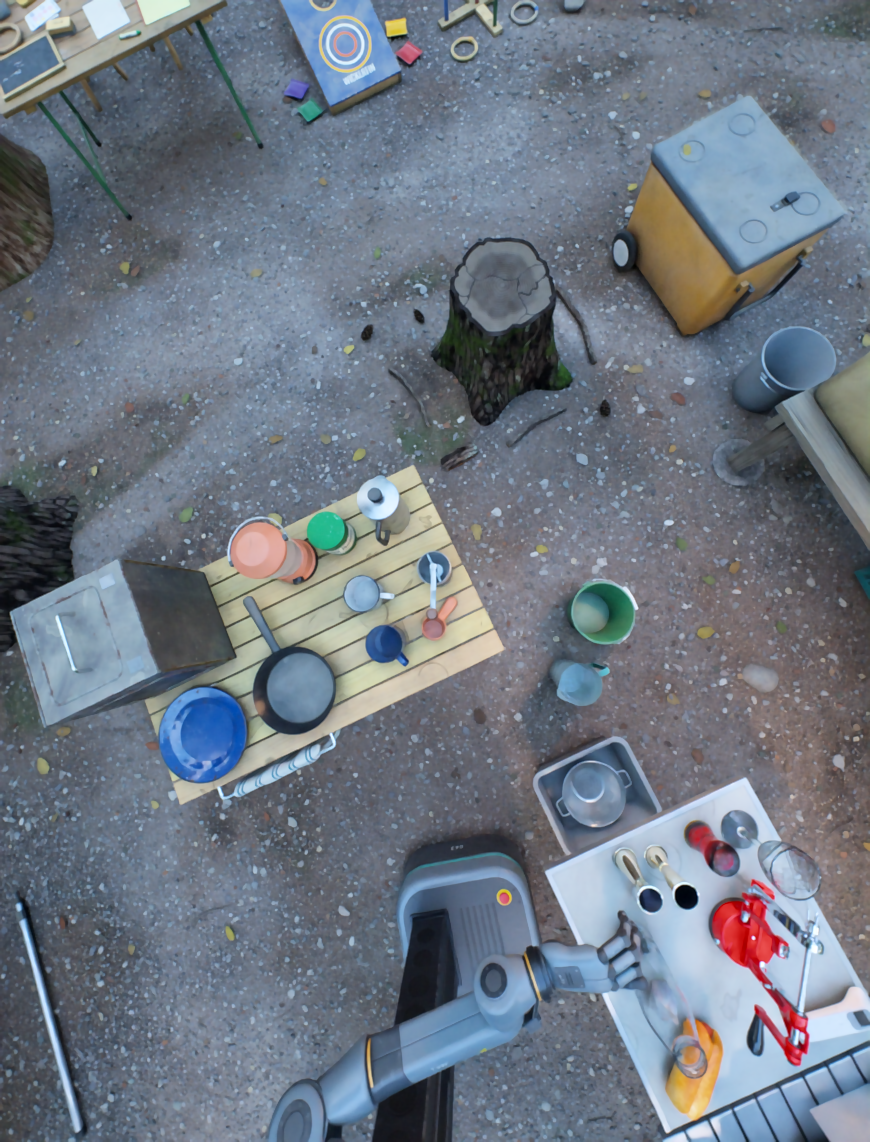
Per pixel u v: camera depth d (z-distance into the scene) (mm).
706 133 1475
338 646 1050
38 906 1737
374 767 1698
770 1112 787
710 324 1757
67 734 1816
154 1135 1587
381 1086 633
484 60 2112
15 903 1714
